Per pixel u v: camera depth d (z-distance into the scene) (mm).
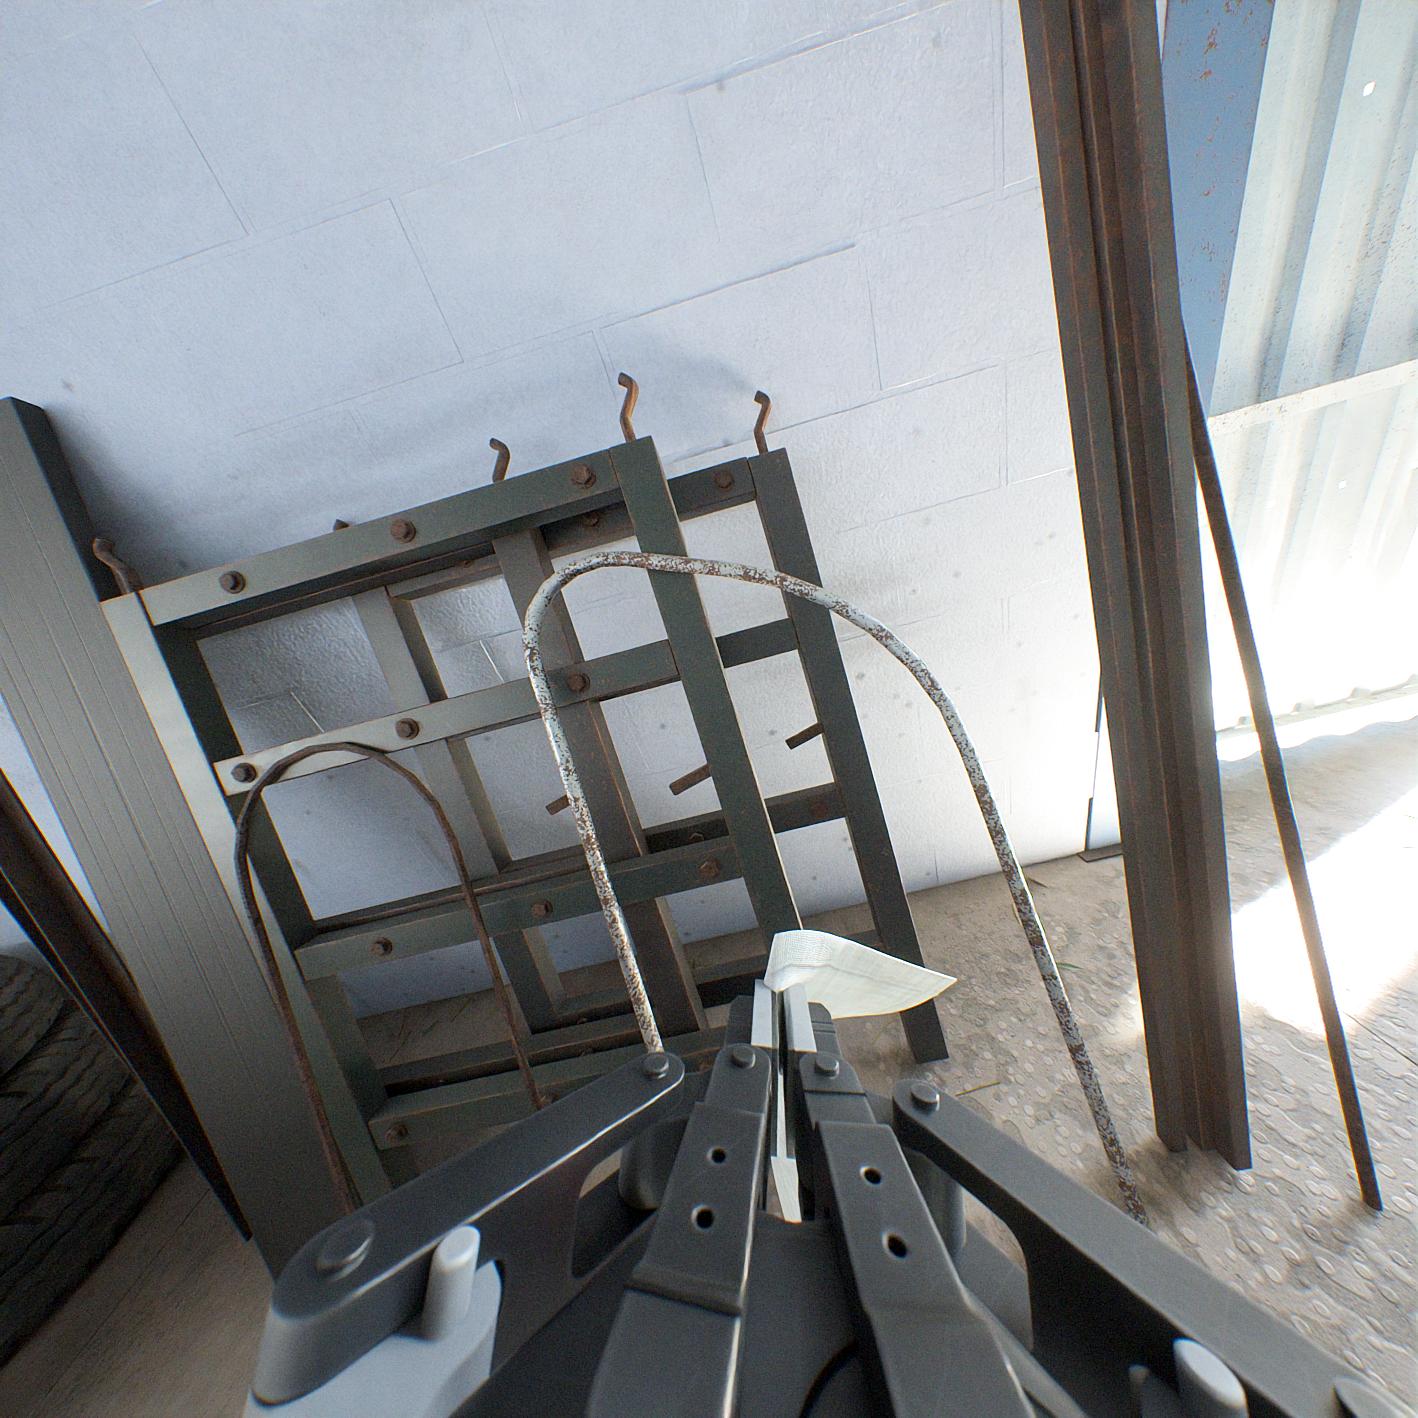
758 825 583
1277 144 702
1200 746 438
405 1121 655
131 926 638
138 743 607
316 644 747
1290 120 691
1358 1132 498
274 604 619
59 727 609
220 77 478
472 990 1155
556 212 538
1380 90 682
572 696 575
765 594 752
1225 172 555
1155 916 510
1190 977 522
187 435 613
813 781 927
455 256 549
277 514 660
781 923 597
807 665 653
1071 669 847
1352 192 732
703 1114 67
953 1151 67
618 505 629
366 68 481
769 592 751
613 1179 78
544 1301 59
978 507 711
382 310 567
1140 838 490
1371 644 1129
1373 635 1118
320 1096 614
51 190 507
